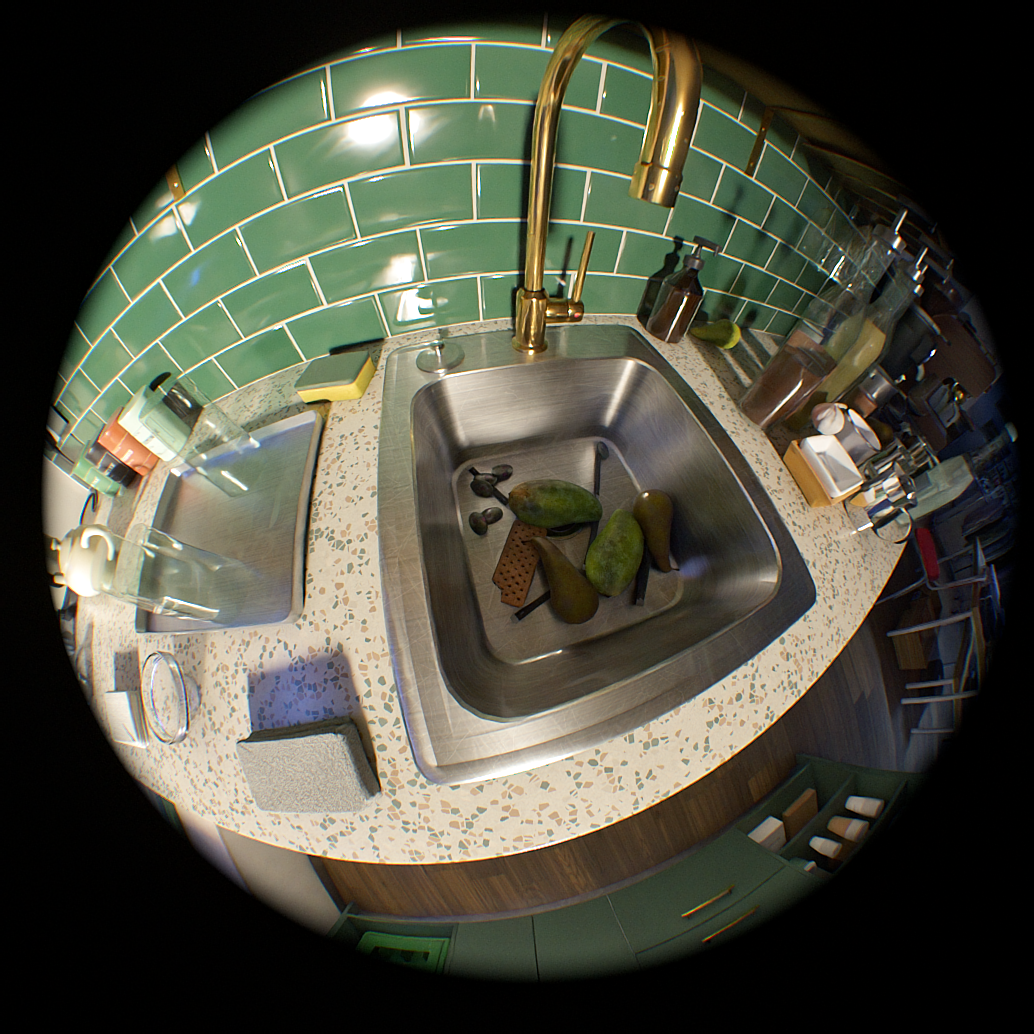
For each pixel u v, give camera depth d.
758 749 0.711
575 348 0.351
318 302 0.261
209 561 0.173
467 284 0.319
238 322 0.220
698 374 0.354
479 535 0.390
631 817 0.616
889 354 0.347
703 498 0.311
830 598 0.193
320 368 0.269
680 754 0.136
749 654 0.169
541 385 0.360
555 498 0.365
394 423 0.265
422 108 0.104
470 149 0.162
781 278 0.366
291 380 0.307
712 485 0.294
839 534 0.233
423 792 0.118
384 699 0.149
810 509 0.248
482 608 0.340
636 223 0.276
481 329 0.369
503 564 0.352
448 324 0.366
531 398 0.376
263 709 0.125
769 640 0.173
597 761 0.137
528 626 0.333
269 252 0.173
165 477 0.213
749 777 0.647
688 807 0.615
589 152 0.181
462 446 0.416
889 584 1.077
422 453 0.282
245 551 0.185
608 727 0.146
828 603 0.191
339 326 0.304
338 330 0.308
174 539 0.175
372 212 0.194
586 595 0.300
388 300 0.301
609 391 0.403
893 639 0.855
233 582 0.169
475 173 0.190
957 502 1.067
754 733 0.138
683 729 0.146
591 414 0.440
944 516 1.189
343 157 0.123
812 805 0.400
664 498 0.351
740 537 0.263
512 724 0.147
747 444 0.289
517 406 0.381
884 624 0.933
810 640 0.174
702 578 0.326
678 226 0.280
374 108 0.086
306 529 0.203
